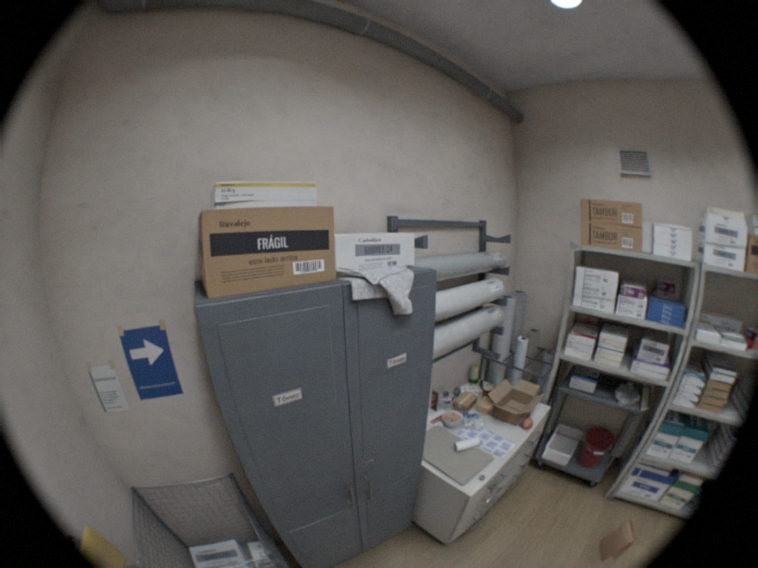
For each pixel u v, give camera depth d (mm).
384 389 934
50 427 281
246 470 651
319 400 780
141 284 743
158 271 781
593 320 1599
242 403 636
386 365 921
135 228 704
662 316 927
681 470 532
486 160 1827
